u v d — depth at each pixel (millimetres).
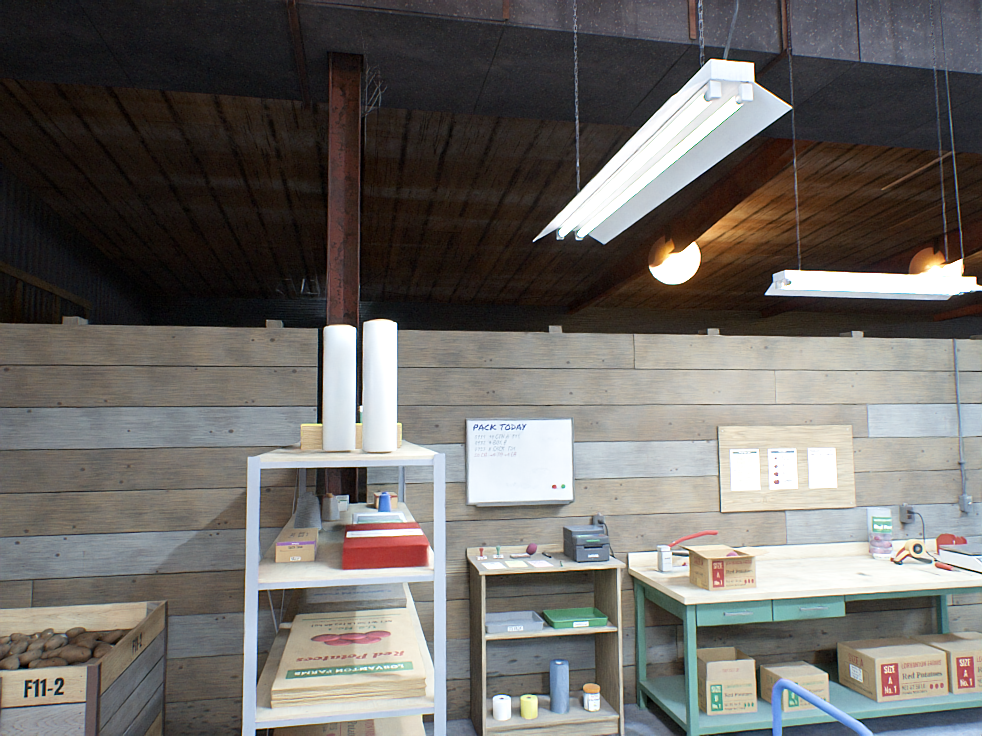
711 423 4712
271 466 2073
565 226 2657
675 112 1734
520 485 4407
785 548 4712
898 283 3869
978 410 5125
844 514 4844
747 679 3930
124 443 4006
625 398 4607
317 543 2546
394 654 2384
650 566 4522
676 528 4601
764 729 4070
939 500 5000
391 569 2161
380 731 2537
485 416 4421
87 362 4005
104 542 3944
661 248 13752
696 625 3775
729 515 4680
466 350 4431
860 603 4810
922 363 5064
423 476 4314
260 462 2068
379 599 3043
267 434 4160
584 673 4405
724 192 11395
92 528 3938
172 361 4093
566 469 4473
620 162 2029
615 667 4074
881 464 4935
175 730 3932
